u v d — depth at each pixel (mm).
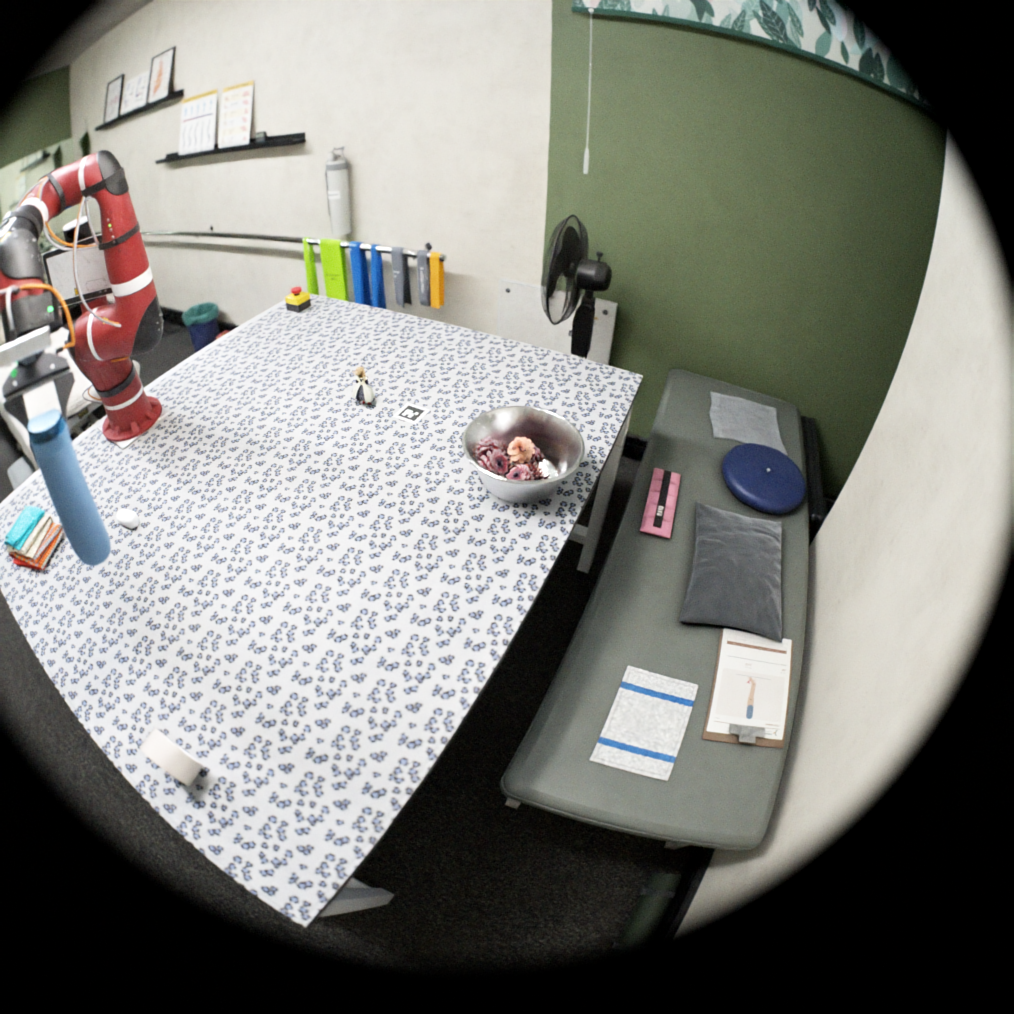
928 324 835
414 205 2329
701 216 1767
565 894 938
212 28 2114
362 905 644
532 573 918
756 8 1109
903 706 510
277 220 2752
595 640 1112
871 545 955
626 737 897
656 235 1904
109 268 880
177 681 687
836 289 1615
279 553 940
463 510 1046
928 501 713
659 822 719
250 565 911
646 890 865
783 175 1498
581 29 1523
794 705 889
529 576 913
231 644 766
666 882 858
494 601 869
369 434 1240
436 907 912
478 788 1274
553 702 987
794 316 1777
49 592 775
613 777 824
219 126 2535
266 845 477
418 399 1357
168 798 502
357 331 1668
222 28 2095
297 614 831
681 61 1433
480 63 1784
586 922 837
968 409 603
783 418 1813
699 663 1031
